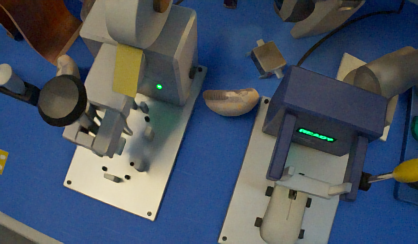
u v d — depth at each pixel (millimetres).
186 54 470
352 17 679
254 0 681
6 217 549
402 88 486
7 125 596
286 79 454
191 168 585
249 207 557
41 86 619
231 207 557
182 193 573
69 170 565
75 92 302
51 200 561
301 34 505
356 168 440
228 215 553
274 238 515
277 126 533
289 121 456
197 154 592
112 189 559
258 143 587
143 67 435
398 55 482
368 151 600
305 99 444
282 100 444
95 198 554
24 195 560
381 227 560
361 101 445
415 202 550
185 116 597
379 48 660
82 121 359
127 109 424
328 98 445
